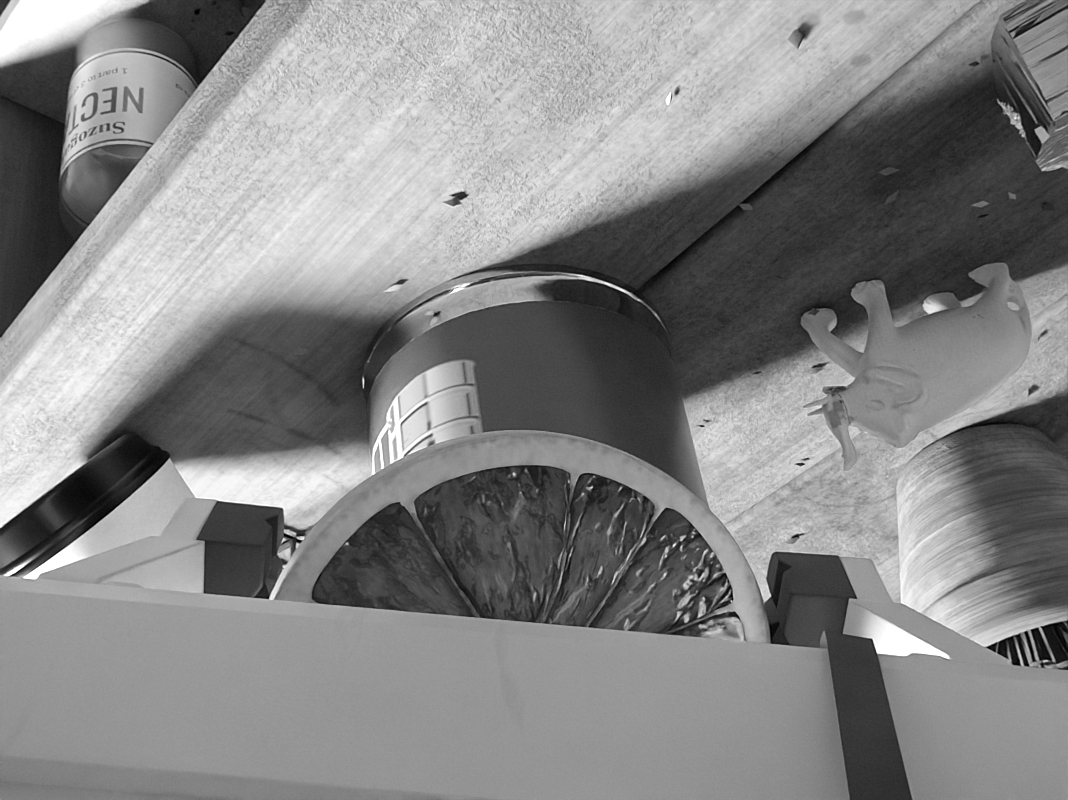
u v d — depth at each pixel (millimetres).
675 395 442
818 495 565
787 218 438
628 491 203
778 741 150
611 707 154
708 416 514
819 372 502
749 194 428
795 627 206
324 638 161
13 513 508
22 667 150
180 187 398
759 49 385
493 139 398
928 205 441
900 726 155
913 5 380
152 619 162
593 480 202
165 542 200
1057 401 534
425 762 141
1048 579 476
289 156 394
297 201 408
